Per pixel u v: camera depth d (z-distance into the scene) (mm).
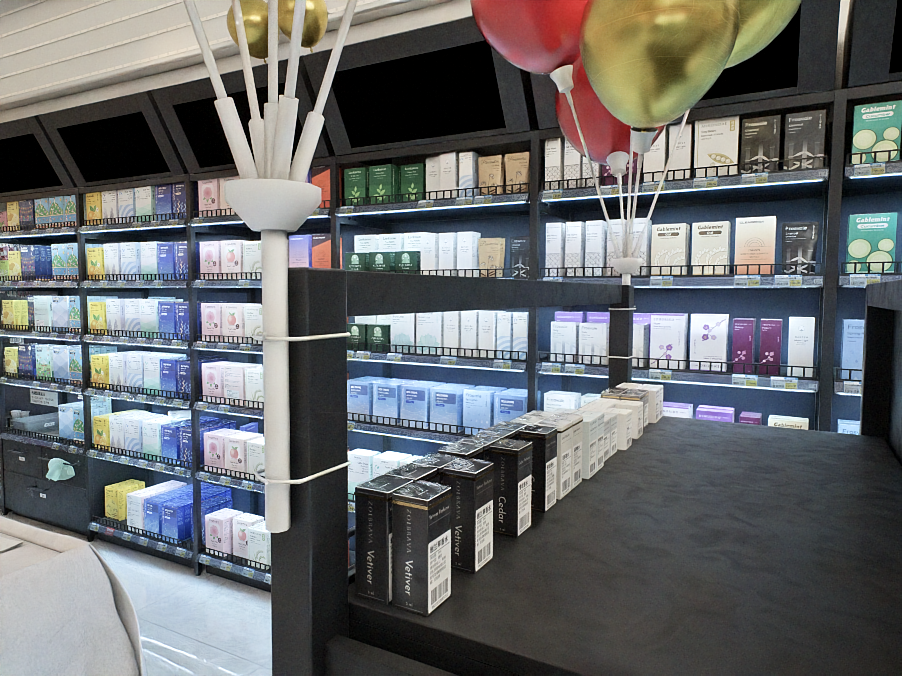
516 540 493
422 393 2487
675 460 733
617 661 334
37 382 3750
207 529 3146
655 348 2039
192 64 3555
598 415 684
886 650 348
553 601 397
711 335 1955
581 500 589
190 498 3387
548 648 345
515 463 494
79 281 3496
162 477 3874
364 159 2522
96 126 3124
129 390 3404
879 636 362
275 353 345
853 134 1752
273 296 343
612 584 421
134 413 3547
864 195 2056
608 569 443
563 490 597
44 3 4196
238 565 3013
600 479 656
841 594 411
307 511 358
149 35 3714
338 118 2484
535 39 987
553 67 1034
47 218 3662
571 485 620
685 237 1977
